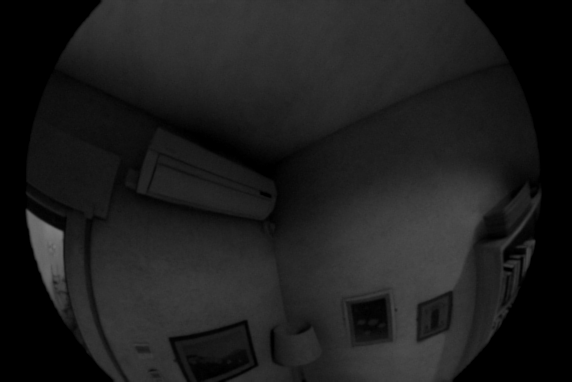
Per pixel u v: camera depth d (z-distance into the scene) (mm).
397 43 456
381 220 778
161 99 604
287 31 460
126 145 500
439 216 570
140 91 503
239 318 653
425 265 545
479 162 424
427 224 606
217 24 372
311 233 1011
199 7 271
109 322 149
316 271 910
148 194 507
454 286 373
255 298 807
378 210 803
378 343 495
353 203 905
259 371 493
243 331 613
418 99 750
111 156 403
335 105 884
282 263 1067
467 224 436
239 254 872
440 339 248
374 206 824
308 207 1078
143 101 562
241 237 941
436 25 230
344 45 524
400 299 560
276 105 839
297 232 1072
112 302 219
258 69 619
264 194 969
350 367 495
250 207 903
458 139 543
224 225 872
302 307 873
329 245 917
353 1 298
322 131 1094
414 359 278
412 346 354
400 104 836
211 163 703
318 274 896
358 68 642
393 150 824
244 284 799
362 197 881
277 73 655
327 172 1064
